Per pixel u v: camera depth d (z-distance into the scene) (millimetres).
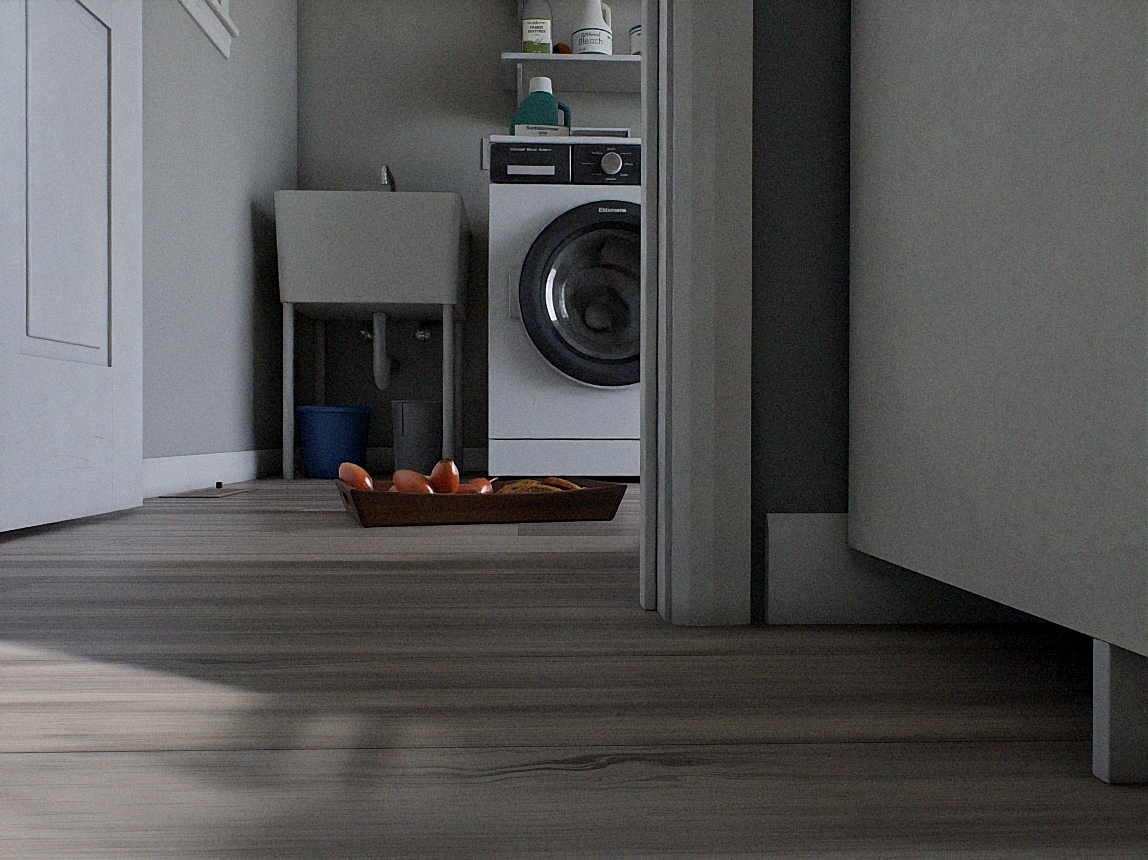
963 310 537
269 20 3041
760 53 741
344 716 494
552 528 1440
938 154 570
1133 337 386
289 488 2396
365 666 599
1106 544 403
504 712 502
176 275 2247
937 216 572
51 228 1390
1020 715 499
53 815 367
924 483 589
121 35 1604
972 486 526
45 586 899
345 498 1637
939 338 568
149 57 2086
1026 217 469
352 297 2836
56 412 1401
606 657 624
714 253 723
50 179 1387
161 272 2156
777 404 743
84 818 364
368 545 1223
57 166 1406
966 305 533
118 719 488
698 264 723
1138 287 383
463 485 1595
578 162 2653
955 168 548
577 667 597
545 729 474
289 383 2843
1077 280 425
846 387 745
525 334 2656
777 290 742
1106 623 403
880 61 666
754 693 540
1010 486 484
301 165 3405
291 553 1142
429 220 2834
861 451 702
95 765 422
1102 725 406
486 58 3431
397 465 2921
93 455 1512
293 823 360
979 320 518
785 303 743
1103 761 405
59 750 441
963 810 374
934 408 575
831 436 745
